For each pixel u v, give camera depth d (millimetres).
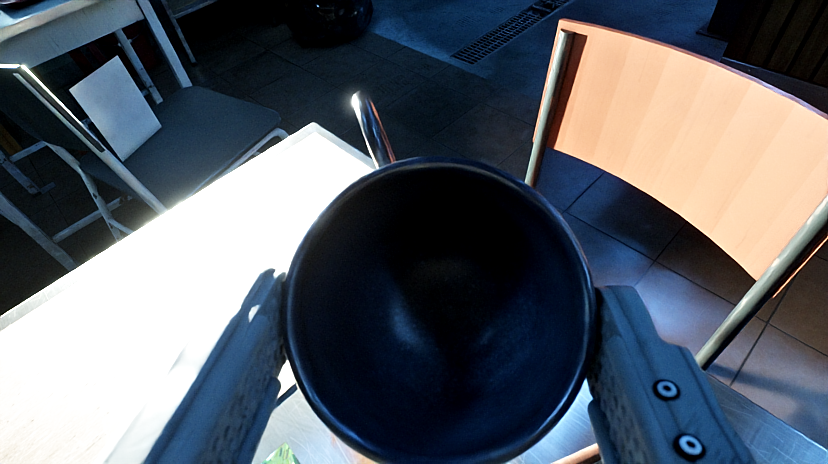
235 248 511
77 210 1744
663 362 98
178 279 490
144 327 455
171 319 458
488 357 183
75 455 379
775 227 500
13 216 1279
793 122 455
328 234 138
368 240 177
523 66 2048
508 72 2029
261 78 2235
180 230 539
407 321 194
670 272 1284
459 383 180
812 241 460
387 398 163
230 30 2632
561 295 141
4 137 1971
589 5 2353
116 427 391
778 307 1181
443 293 195
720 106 515
